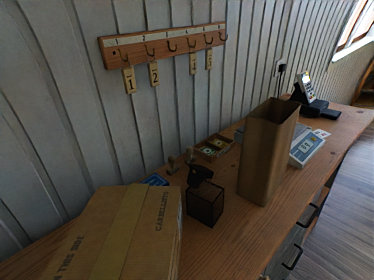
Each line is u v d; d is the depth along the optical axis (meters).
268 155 0.527
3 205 0.499
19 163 0.480
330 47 1.667
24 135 0.473
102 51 0.495
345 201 1.767
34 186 0.517
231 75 0.911
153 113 0.686
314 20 1.288
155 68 0.571
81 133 0.548
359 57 2.414
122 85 0.579
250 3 0.831
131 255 0.380
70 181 0.574
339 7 1.463
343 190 1.865
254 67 1.017
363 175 2.015
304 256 1.404
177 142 0.830
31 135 0.475
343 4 1.485
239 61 0.915
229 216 0.589
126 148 0.661
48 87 0.471
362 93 3.359
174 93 0.729
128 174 0.705
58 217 0.588
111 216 0.452
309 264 1.365
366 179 1.973
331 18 1.461
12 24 0.404
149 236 0.409
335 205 1.734
